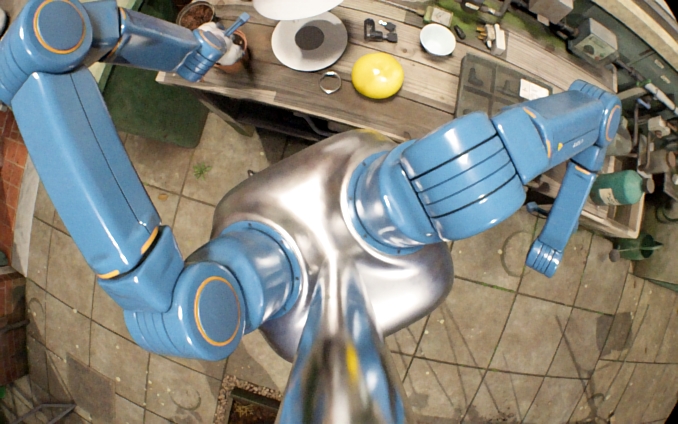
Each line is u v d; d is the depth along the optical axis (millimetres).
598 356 1637
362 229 500
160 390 1696
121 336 1706
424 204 383
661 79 687
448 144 319
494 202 316
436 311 1664
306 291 509
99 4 266
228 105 1247
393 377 124
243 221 519
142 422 1698
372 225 471
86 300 1708
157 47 379
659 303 1622
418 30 825
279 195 533
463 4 731
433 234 406
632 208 1224
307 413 91
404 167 373
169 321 314
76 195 249
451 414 1660
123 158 292
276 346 548
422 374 1663
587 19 659
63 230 1715
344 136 557
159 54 395
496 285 1659
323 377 114
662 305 1620
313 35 813
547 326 1648
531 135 343
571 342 1643
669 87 688
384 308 527
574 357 1642
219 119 1691
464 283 1662
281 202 530
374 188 436
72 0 217
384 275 523
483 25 821
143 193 312
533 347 1650
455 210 339
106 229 264
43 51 192
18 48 173
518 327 1654
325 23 813
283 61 814
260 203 531
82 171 243
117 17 293
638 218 1170
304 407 96
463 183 321
